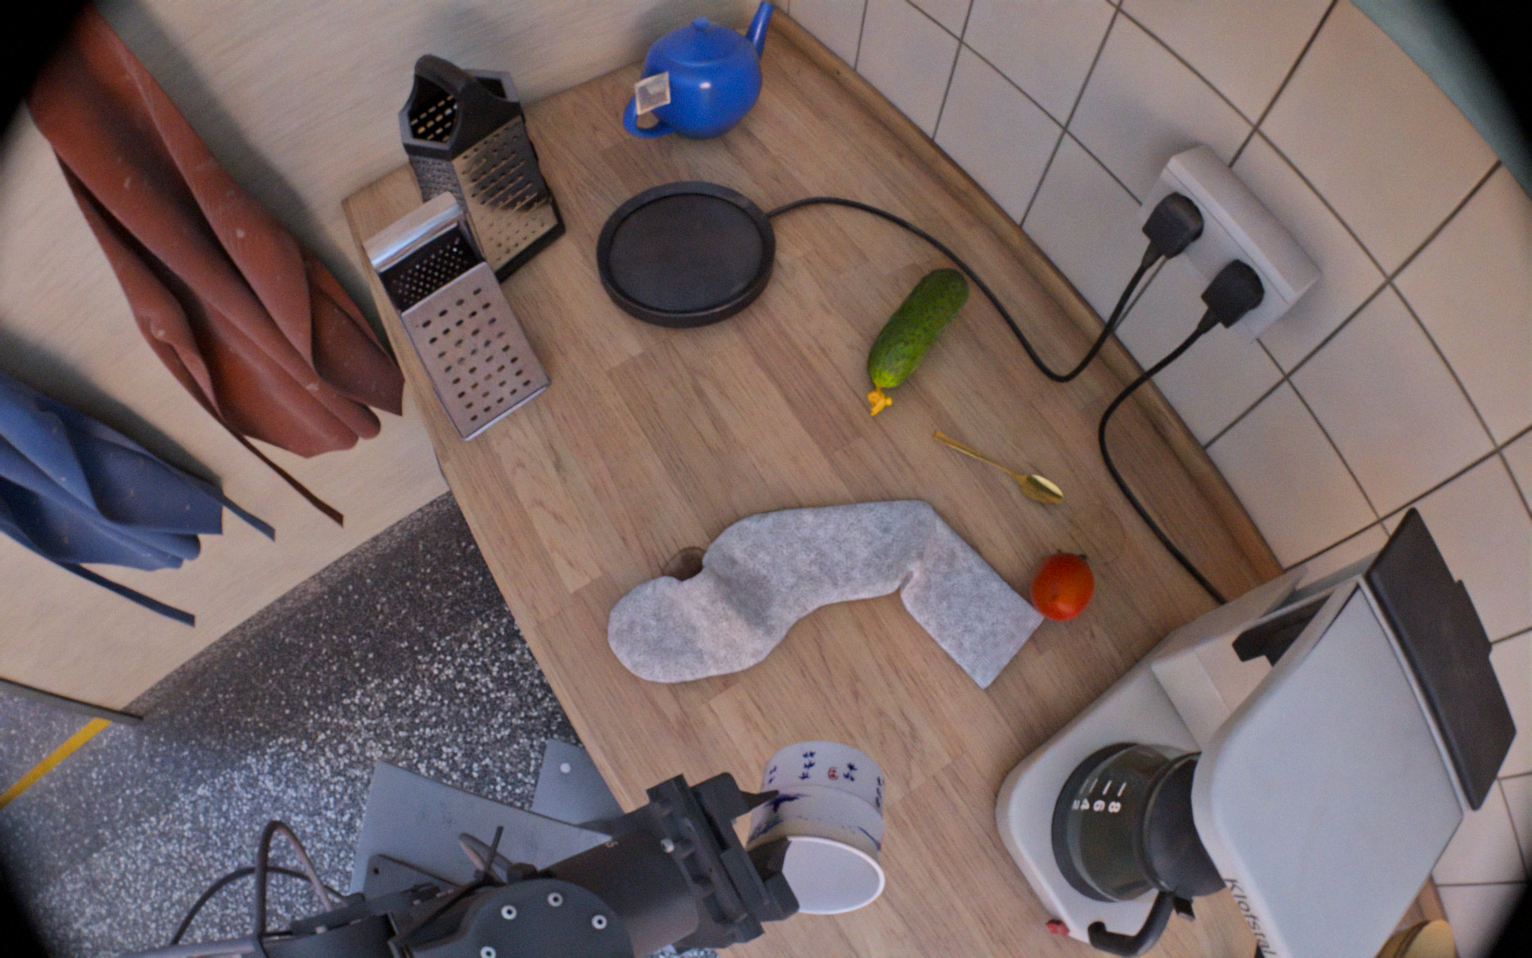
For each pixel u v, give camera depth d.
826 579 0.632
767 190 0.789
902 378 0.682
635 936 0.282
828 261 0.757
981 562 0.643
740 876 0.293
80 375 0.658
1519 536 0.344
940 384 0.711
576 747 1.426
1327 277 0.439
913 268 0.760
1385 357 0.419
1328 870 0.272
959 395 0.708
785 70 0.871
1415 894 0.262
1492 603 0.386
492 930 0.202
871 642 0.623
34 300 0.527
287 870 0.401
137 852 1.234
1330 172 0.387
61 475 0.599
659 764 0.580
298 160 0.684
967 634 0.620
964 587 0.634
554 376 0.696
